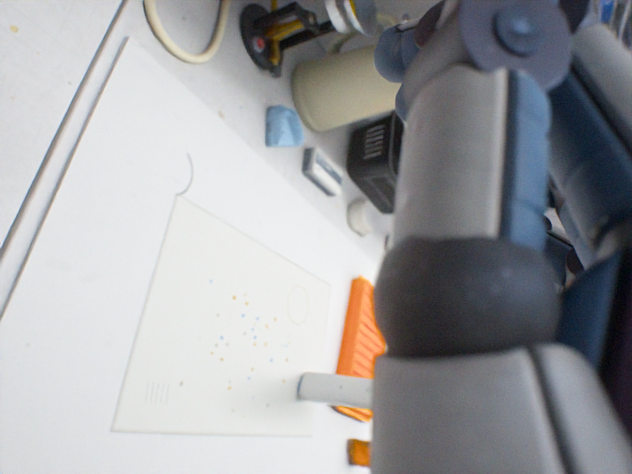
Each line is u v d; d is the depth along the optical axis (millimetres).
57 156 310
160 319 371
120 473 326
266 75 546
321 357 598
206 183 432
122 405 333
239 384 450
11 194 281
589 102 50
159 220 379
